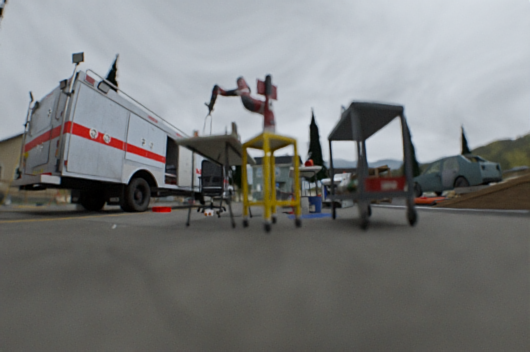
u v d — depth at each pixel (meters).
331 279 0.490
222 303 0.377
